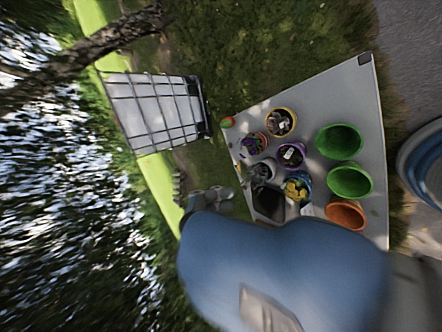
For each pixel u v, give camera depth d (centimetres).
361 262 5.2
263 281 6.8
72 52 130.9
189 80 165.2
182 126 164.6
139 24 170.3
